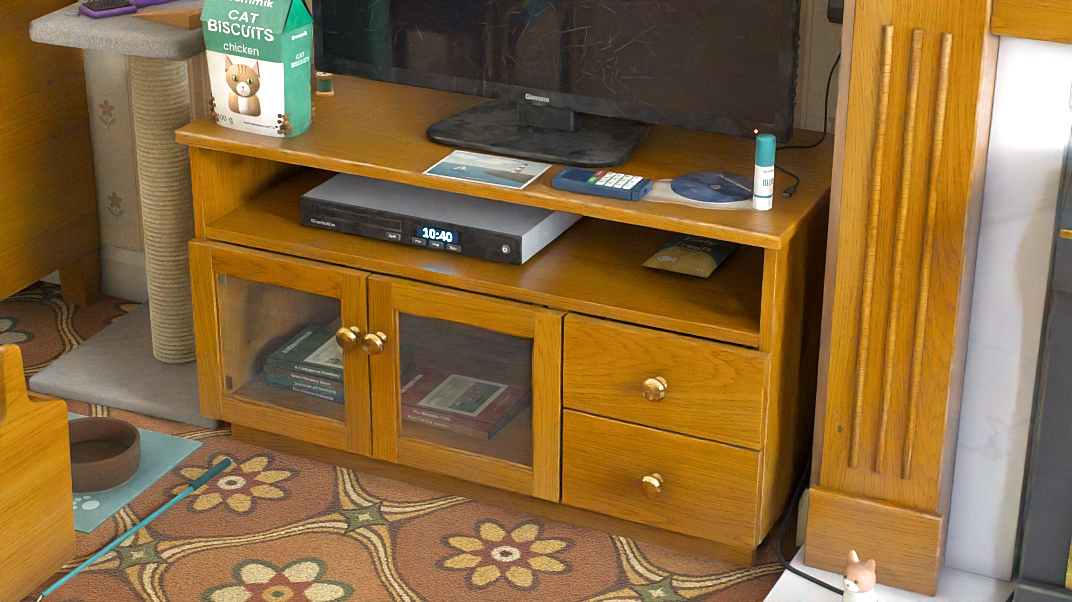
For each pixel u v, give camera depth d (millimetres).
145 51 2856
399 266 2699
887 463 2475
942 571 2565
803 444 2717
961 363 2433
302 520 2777
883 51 2270
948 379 2394
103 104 3375
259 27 2681
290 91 2710
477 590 2608
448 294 2655
